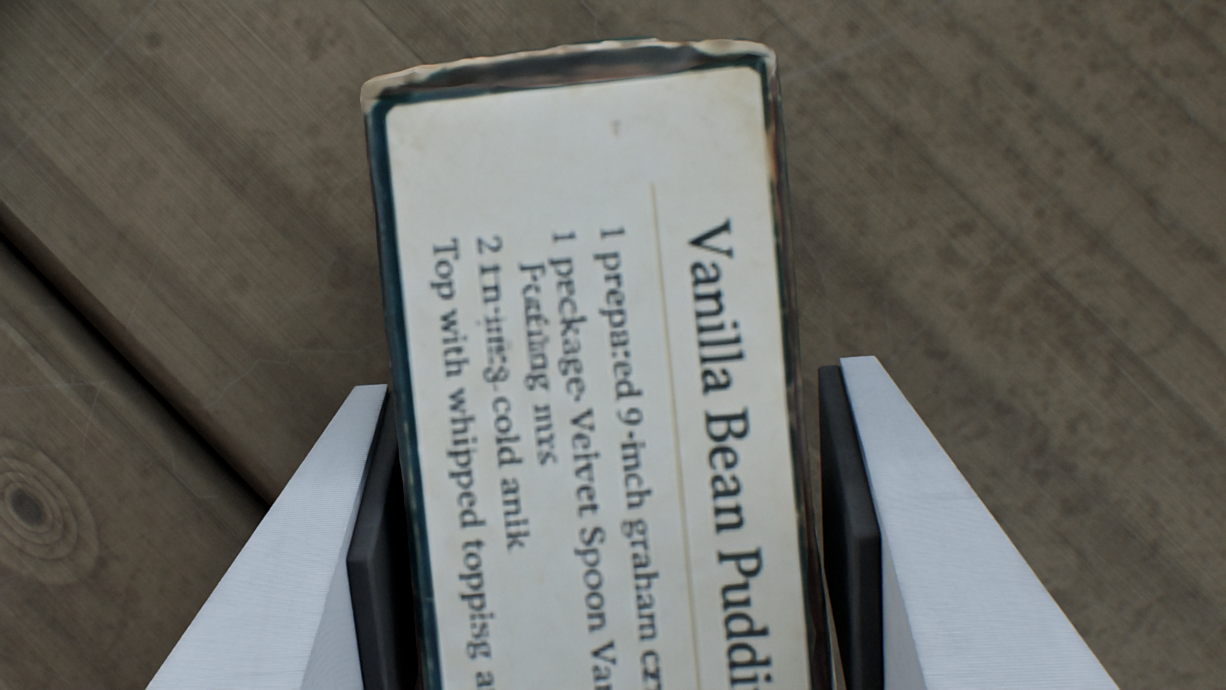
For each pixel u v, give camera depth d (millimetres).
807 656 159
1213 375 236
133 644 261
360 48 250
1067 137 236
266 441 255
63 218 258
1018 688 126
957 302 240
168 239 255
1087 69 235
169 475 258
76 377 259
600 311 158
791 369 157
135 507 259
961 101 238
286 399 255
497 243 159
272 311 254
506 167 158
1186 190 235
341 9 250
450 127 159
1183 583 238
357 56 250
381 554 161
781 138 156
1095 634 240
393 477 171
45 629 262
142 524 259
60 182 257
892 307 241
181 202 255
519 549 161
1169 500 238
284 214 253
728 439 158
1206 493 237
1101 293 237
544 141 158
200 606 259
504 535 161
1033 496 240
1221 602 238
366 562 156
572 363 159
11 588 263
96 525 260
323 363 253
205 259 255
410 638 175
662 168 157
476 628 162
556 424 159
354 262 252
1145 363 237
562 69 159
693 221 157
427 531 161
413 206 159
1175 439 237
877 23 239
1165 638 239
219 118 253
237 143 253
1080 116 236
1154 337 237
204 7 252
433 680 162
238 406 256
